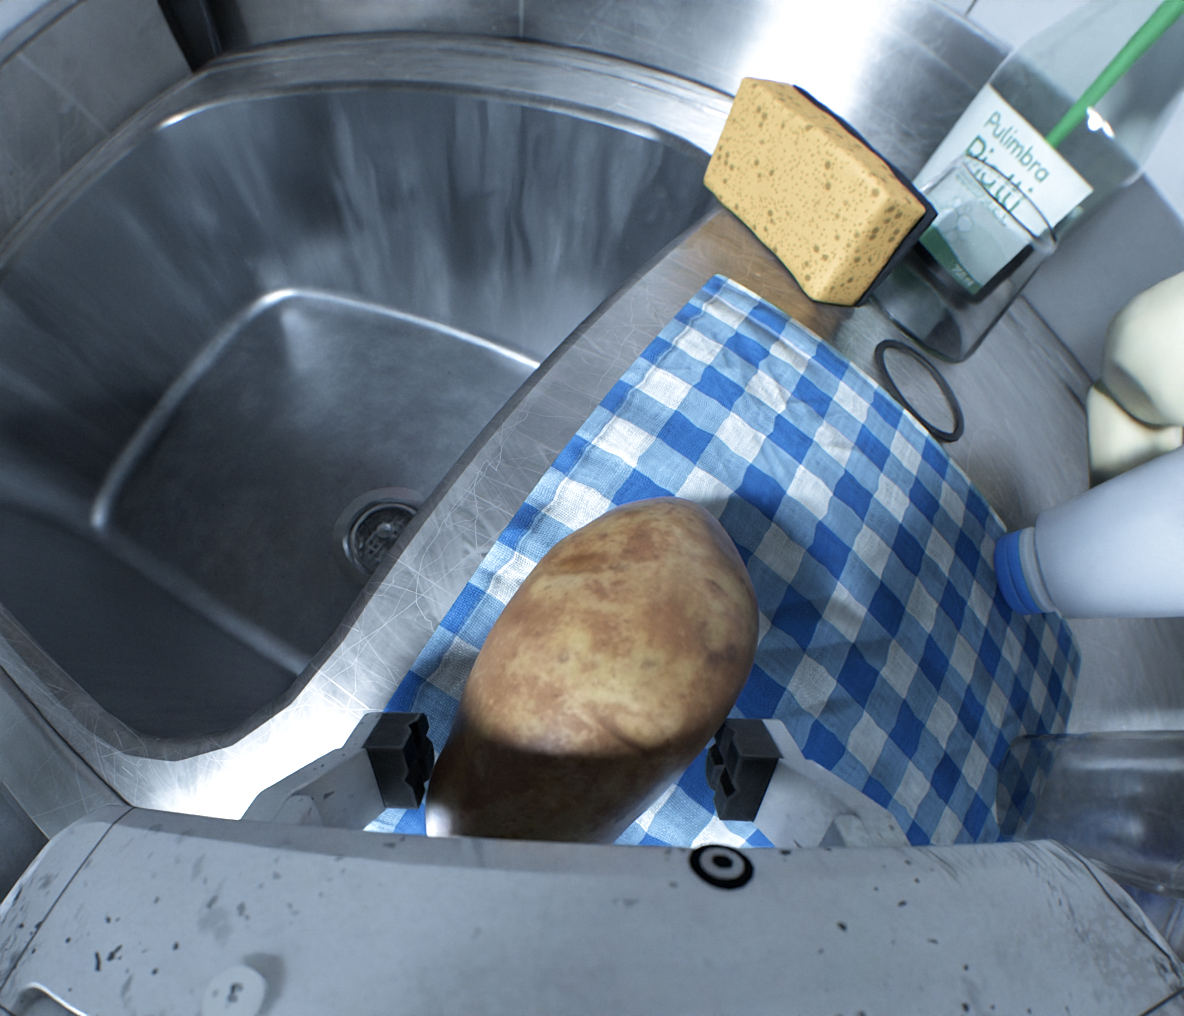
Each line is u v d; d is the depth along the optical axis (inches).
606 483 4.73
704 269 4.21
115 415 13.76
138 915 1.97
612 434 4.66
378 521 17.16
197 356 14.98
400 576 4.99
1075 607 2.92
